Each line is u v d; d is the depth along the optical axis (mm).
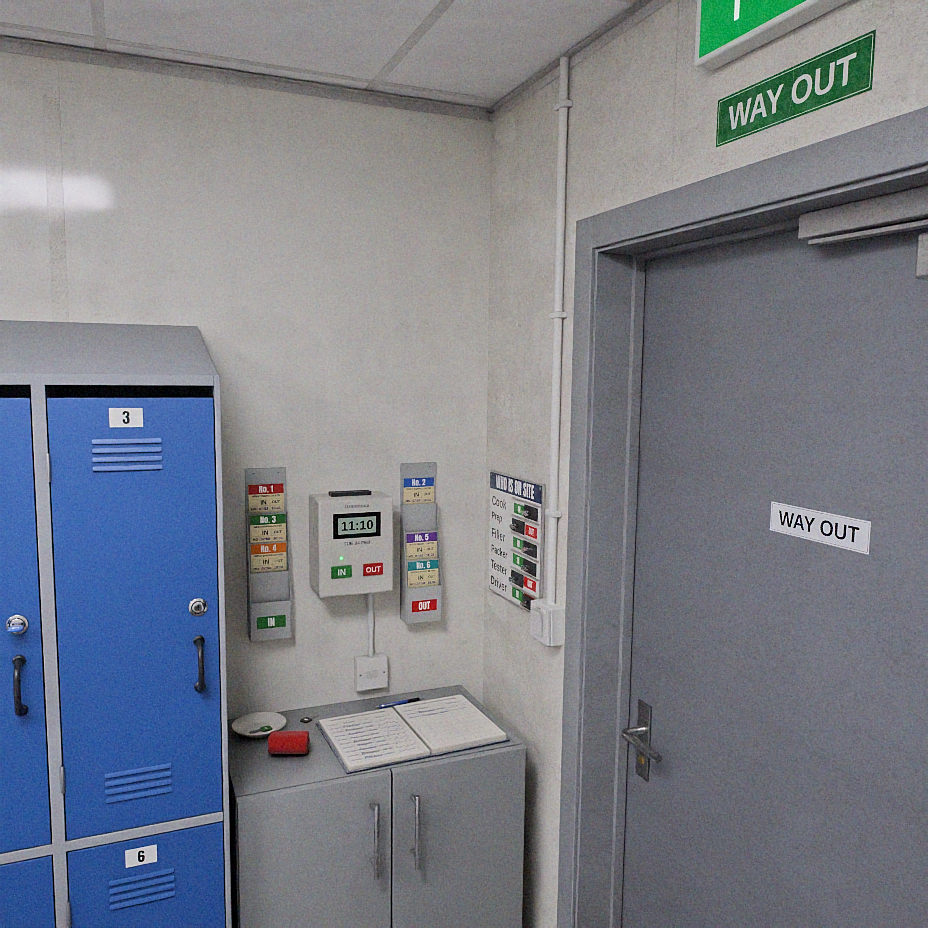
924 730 1123
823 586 1280
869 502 1195
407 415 2098
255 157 1884
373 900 1760
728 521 1478
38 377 1358
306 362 1982
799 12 1098
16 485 1363
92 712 1449
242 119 1864
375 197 2003
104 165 1765
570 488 1760
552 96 1802
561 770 1838
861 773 1224
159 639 1480
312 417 2002
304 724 1972
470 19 1554
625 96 1544
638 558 1745
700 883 1586
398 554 2130
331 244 1974
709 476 1523
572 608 1768
